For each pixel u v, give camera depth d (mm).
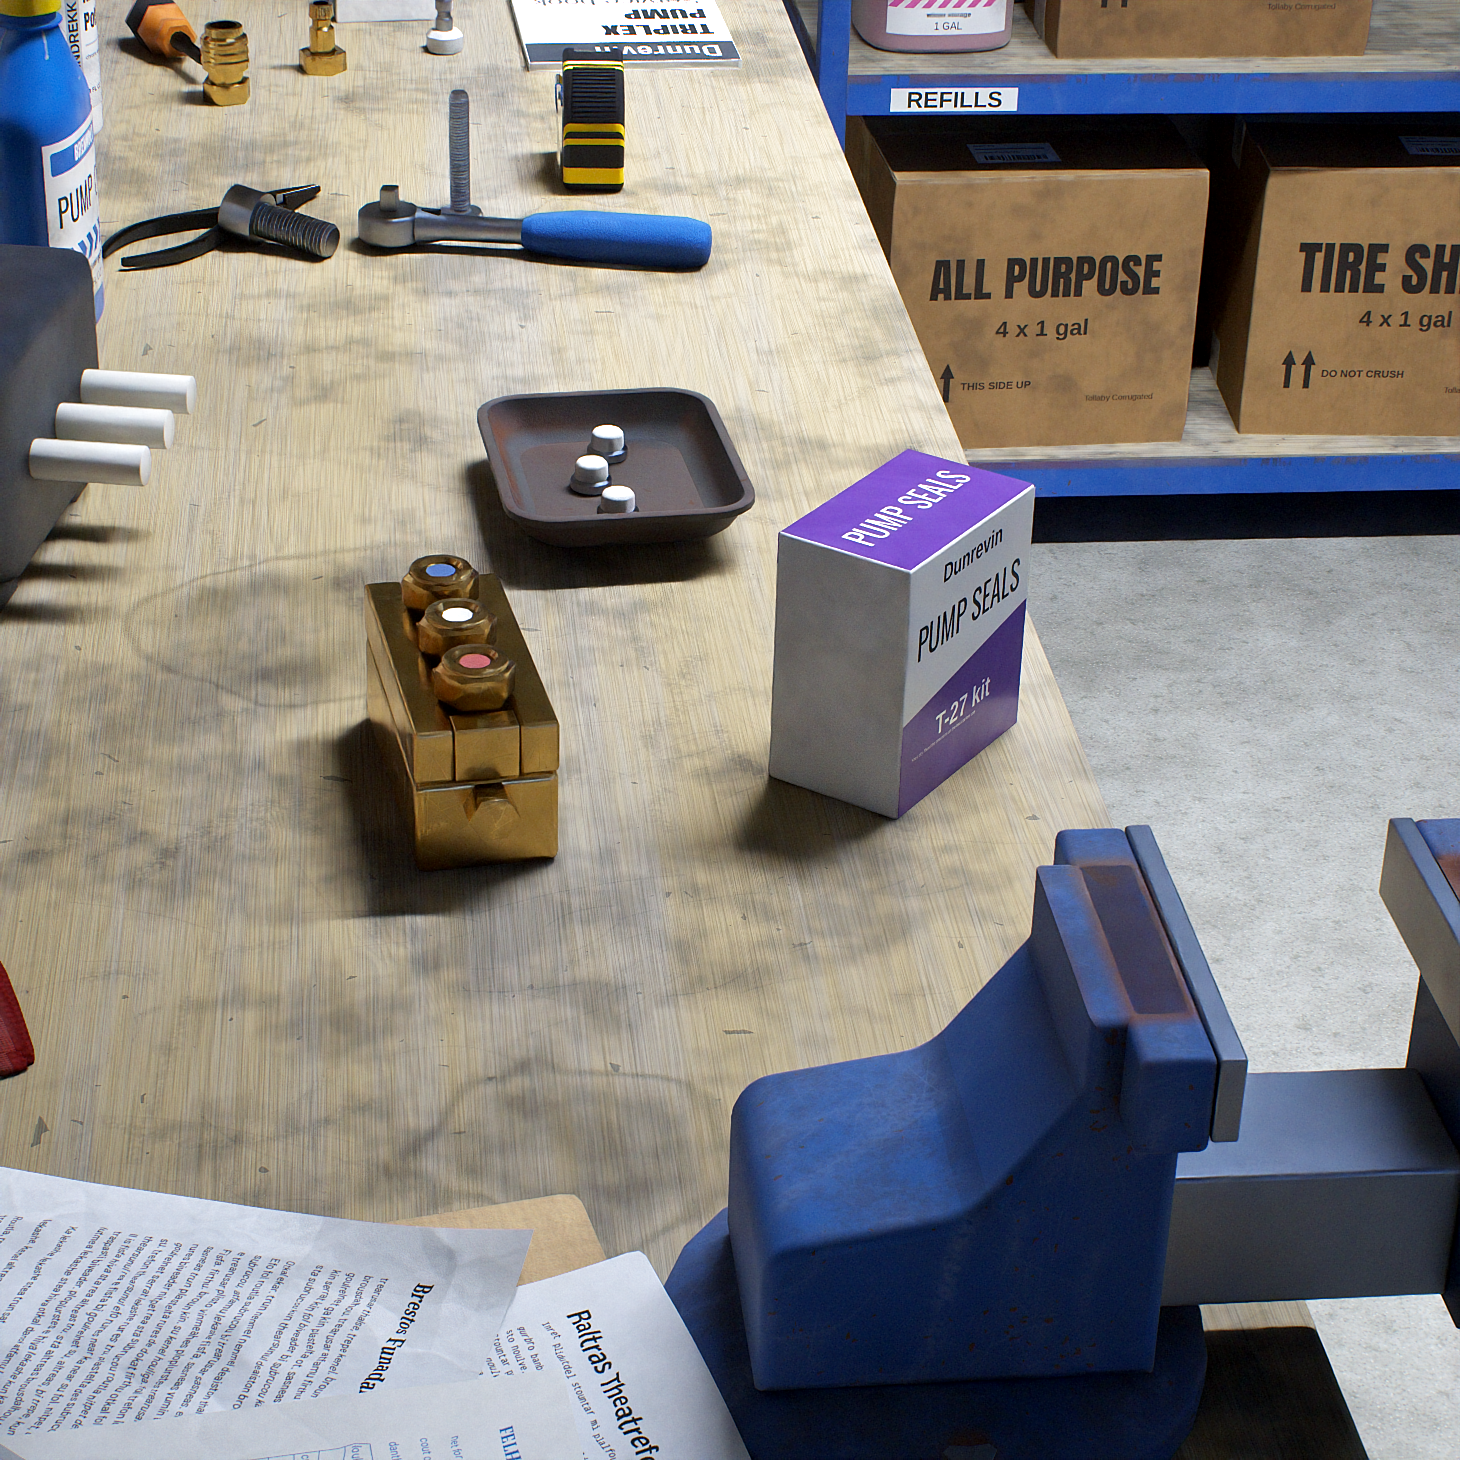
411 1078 1140
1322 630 3458
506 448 1576
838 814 1307
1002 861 1279
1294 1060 2754
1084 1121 927
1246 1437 988
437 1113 1122
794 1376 961
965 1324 958
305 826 1288
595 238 1825
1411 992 2851
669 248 1822
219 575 1480
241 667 1403
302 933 1219
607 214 1834
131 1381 988
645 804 1310
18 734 1346
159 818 1290
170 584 1470
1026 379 3521
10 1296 1022
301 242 1824
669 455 1582
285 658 1411
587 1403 982
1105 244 3458
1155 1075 898
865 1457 951
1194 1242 975
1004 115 3576
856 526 1284
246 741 1346
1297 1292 988
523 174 1963
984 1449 951
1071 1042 940
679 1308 1011
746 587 1483
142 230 1846
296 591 1468
